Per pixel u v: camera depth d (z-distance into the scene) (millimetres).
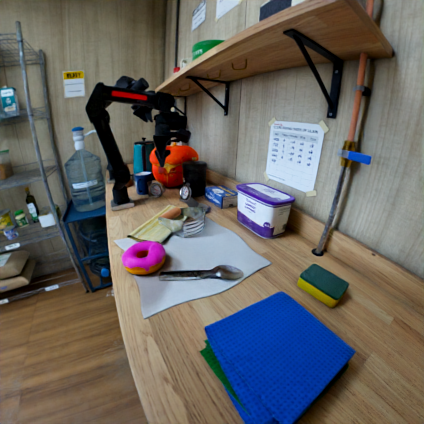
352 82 345
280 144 593
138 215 664
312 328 256
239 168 816
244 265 458
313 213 560
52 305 1233
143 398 201
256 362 214
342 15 181
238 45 346
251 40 316
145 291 367
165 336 289
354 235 461
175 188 945
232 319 265
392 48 242
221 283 404
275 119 577
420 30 193
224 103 780
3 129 869
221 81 690
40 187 1211
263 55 394
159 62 1261
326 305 360
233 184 851
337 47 281
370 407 189
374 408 186
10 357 800
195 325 313
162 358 256
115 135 1387
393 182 345
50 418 612
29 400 646
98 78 1094
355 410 189
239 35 316
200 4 687
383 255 401
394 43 238
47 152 1137
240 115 716
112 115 1296
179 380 230
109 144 589
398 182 336
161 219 563
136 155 994
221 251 504
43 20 685
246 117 691
